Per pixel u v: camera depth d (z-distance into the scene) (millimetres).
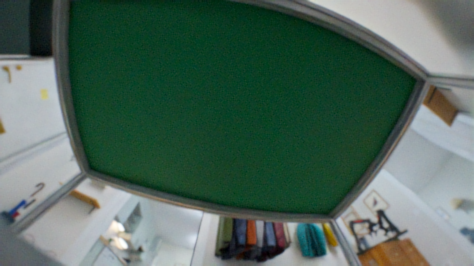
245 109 503
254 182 653
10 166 620
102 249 1260
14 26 252
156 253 3587
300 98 479
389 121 499
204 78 459
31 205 766
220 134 548
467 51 197
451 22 166
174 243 4374
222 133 546
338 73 432
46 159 947
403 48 414
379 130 521
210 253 1115
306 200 712
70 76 438
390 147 513
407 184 2943
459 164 2146
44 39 432
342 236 625
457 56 244
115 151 603
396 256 903
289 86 463
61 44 349
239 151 579
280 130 535
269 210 750
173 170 636
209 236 1281
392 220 1482
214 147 574
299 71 439
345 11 390
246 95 482
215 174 636
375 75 422
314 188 671
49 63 830
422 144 2340
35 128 859
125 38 390
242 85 467
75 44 381
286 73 444
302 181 648
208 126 535
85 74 439
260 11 360
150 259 3346
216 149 578
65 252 635
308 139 549
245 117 516
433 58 343
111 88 470
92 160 640
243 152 581
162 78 458
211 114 514
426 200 2799
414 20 249
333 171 621
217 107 502
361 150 568
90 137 573
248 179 645
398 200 1517
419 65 344
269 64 434
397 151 2434
